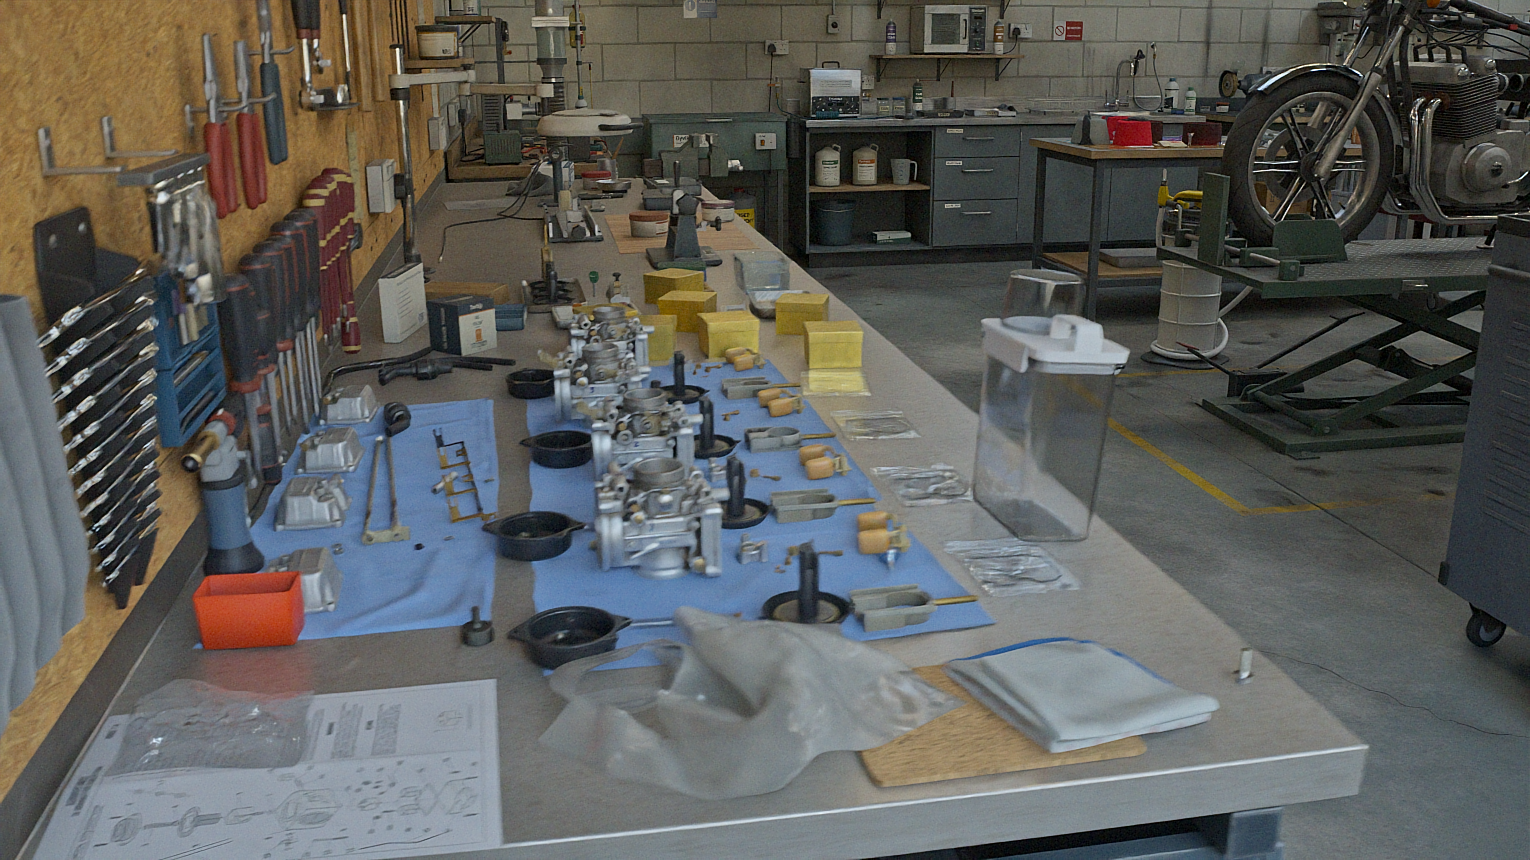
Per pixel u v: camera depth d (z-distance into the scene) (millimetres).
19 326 690
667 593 1100
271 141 1401
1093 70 8428
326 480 1284
